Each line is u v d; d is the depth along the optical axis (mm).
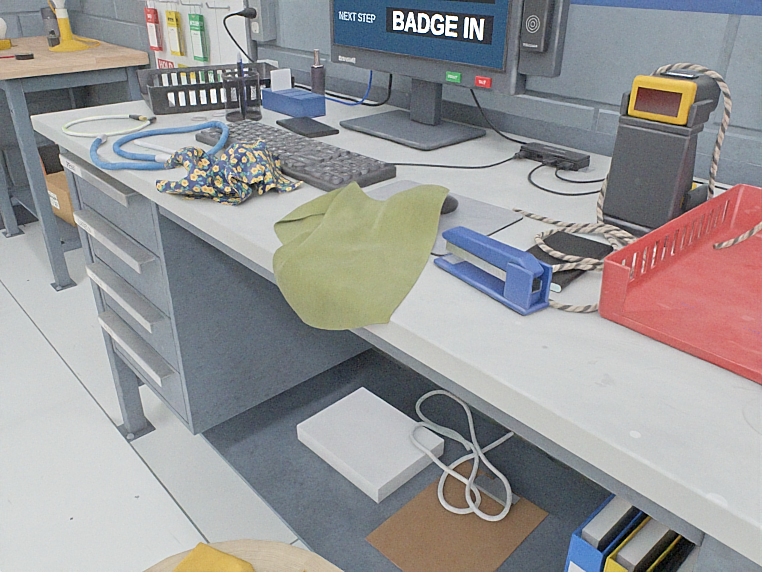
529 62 1039
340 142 1229
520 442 1509
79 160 1324
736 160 1011
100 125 1345
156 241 1182
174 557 690
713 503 426
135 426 1810
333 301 692
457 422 1572
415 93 1301
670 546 894
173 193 965
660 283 696
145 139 1245
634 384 539
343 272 717
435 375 682
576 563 926
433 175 1047
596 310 651
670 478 445
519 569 1197
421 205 827
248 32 1887
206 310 1286
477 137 1266
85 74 2397
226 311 1322
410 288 689
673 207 765
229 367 1381
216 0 1970
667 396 524
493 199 945
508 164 1104
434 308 653
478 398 641
